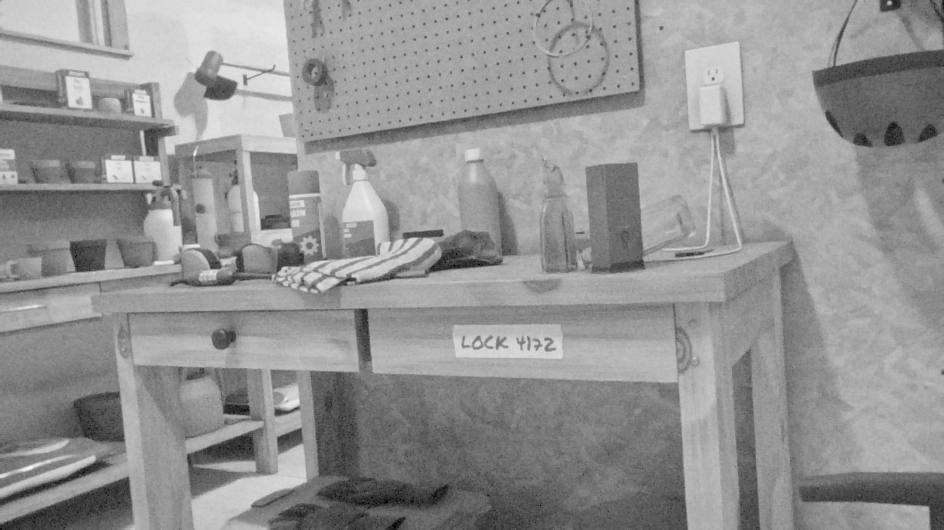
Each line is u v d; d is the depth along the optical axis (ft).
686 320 2.711
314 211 5.224
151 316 4.048
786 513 3.996
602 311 2.859
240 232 10.653
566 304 2.853
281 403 11.038
